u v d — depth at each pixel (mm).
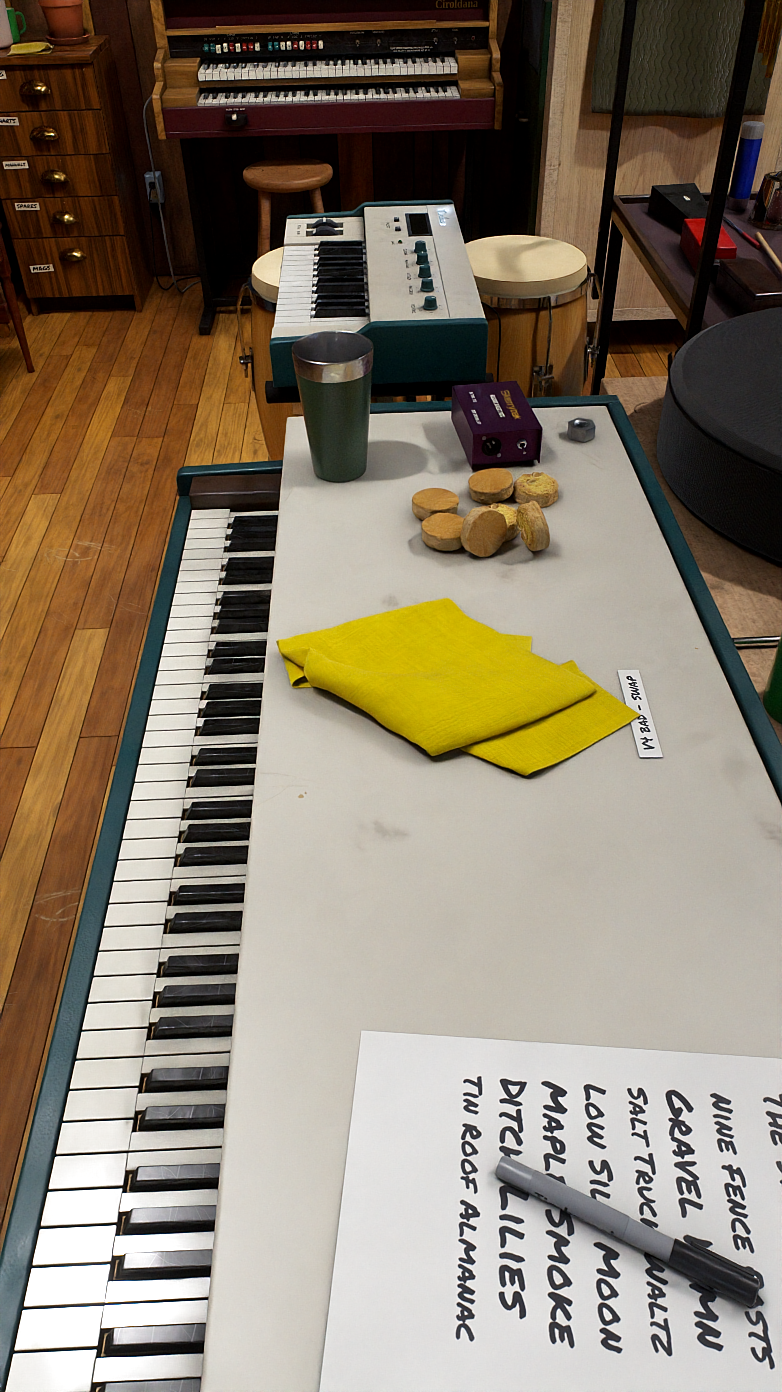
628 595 973
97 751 2041
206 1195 660
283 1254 536
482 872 724
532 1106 593
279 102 3138
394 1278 524
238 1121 590
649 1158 569
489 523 1006
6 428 3120
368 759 812
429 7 3206
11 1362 591
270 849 744
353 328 1364
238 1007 647
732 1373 489
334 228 1687
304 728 841
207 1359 500
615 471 1152
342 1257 532
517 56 3634
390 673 881
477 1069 611
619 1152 571
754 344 1309
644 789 782
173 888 848
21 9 3478
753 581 1130
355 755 816
